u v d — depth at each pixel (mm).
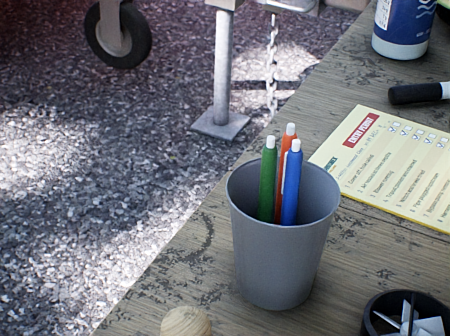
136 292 667
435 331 629
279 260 617
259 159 656
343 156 820
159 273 685
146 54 2317
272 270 625
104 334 632
